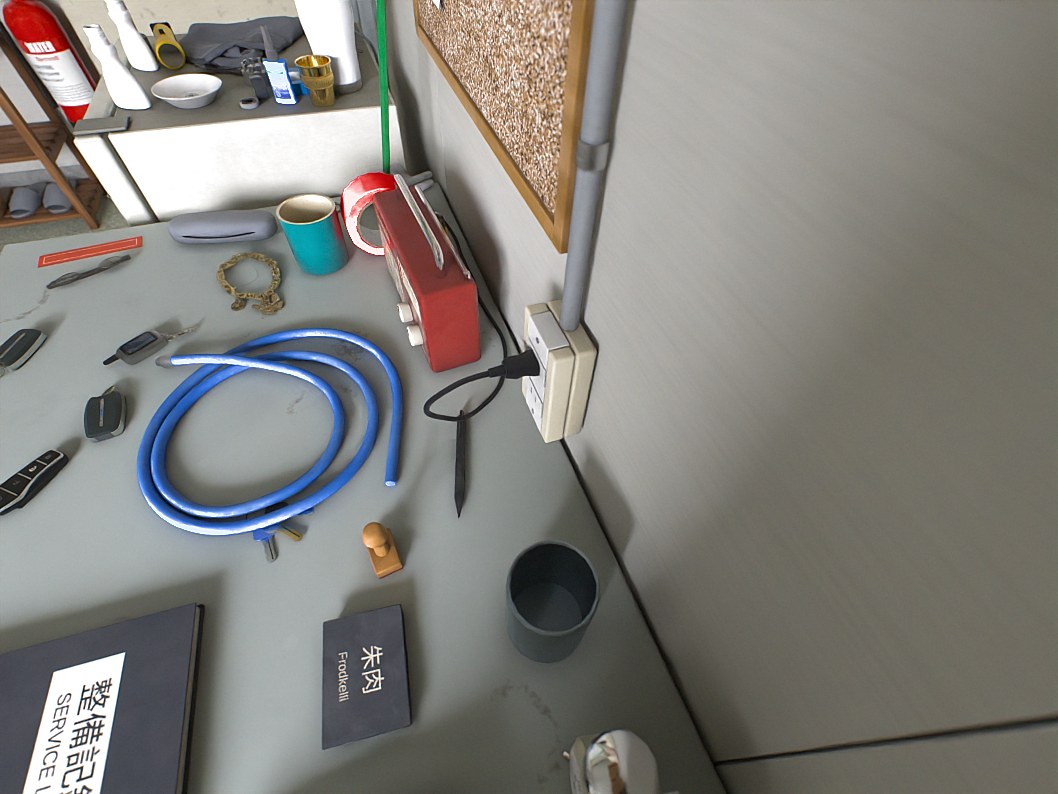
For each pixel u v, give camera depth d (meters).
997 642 0.168
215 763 0.389
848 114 0.171
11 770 0.368
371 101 0.881
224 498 0.528
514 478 0.556
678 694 0.430
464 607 0.468
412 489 0.543
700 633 0.379
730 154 0.228
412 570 0.488
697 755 0.403
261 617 0.456
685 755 0.403
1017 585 0.157
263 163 0.873
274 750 0.395
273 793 0.379
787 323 0.221
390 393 0.625
